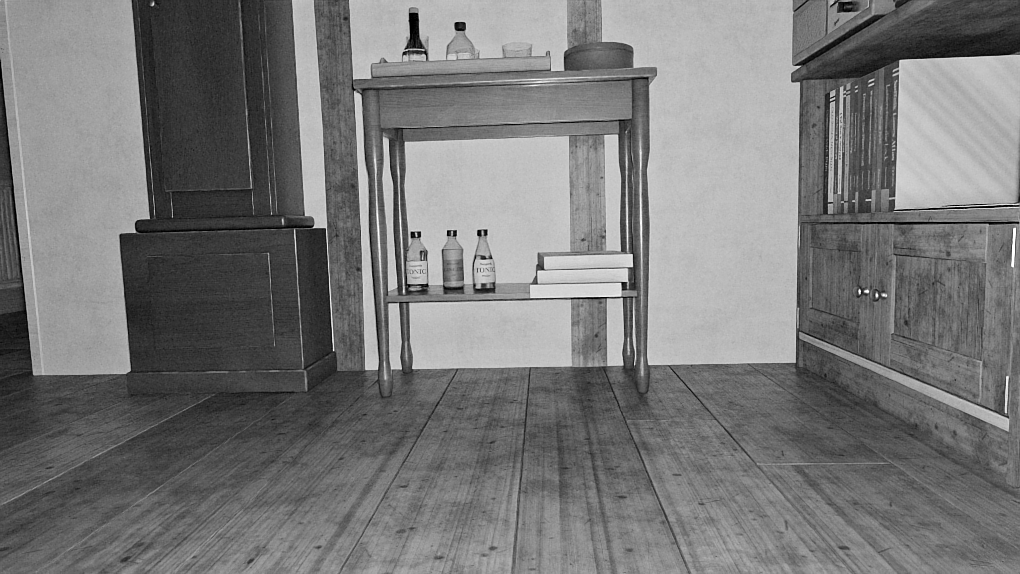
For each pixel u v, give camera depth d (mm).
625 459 1126
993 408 1004
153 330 1666
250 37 1623
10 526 933
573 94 1499
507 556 808
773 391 1538
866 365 1400
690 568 768
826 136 1685
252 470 1125
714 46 1762
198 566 806
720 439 1215
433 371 1856
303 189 1858
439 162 1831
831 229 1552
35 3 1843
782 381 1629
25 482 1099
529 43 1785
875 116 1437
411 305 1876
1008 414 975
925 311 1189
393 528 892
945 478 1006
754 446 1171
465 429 1317
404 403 1527
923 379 1188
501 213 1836
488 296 1554
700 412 1388
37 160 1889
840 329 1517
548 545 833
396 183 1783
